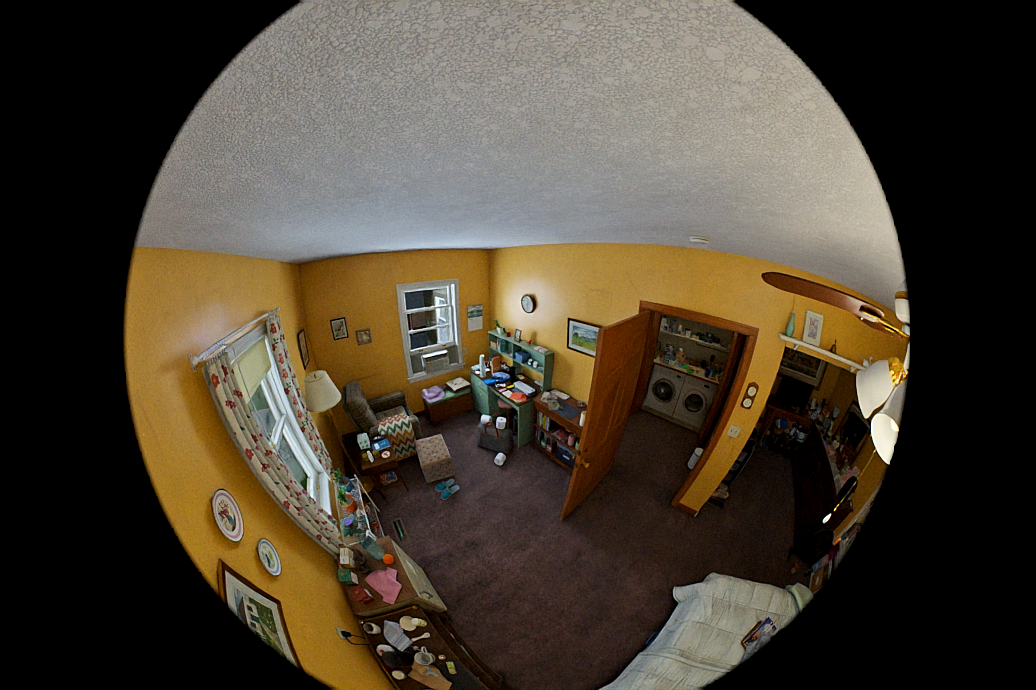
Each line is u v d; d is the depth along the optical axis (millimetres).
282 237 642
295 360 1495
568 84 170
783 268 786
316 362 2244
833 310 433
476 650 493
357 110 162
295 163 211
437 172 478
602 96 183
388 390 3043
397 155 344
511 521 1824
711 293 1340
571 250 2367
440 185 580
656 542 1336
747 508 1181
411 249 2694
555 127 288
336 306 2316
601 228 1293
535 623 771
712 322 1364
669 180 412
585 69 135
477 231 1607
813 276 563
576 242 2248
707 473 1423
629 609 743
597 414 1475
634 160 363
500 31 82
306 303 2023
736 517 1165
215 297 355
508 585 1141
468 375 3957
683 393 3063
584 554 1403
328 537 665
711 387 2648
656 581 926
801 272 654
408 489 2078
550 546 1530
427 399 3130
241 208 218
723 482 1678
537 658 432
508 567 1321
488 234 1798
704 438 2412
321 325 2221
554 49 108
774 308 911
